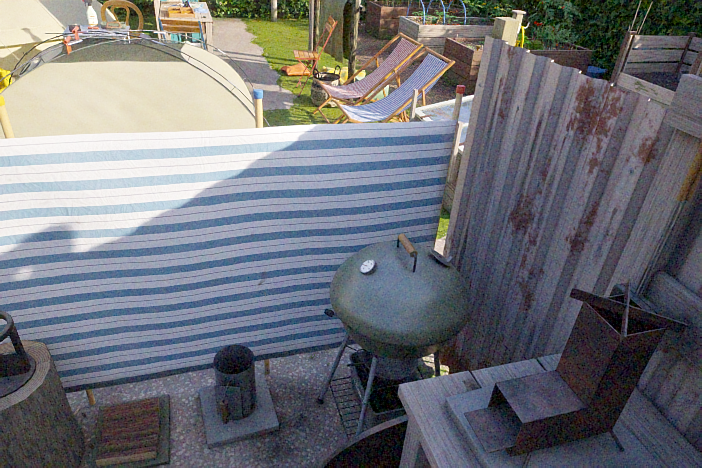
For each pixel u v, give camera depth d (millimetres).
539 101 1579
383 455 1581
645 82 5377
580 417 1013
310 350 2322
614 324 1044
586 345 987
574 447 1080
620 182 1276
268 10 10369
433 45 7795
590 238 1428
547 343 1662
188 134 1639
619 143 1292
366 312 1533
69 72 3185
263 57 7508
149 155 1637
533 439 1006
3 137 3051
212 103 3379
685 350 1103
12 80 5578
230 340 2155
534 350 1696
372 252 1685
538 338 1667
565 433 1031
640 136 1205
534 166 1598
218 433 2010
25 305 1789
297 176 1821
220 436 1999
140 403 2079
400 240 1627
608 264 1354
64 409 1804
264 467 1935
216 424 2044
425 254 1671
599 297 962
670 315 1130
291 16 10483
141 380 2124
